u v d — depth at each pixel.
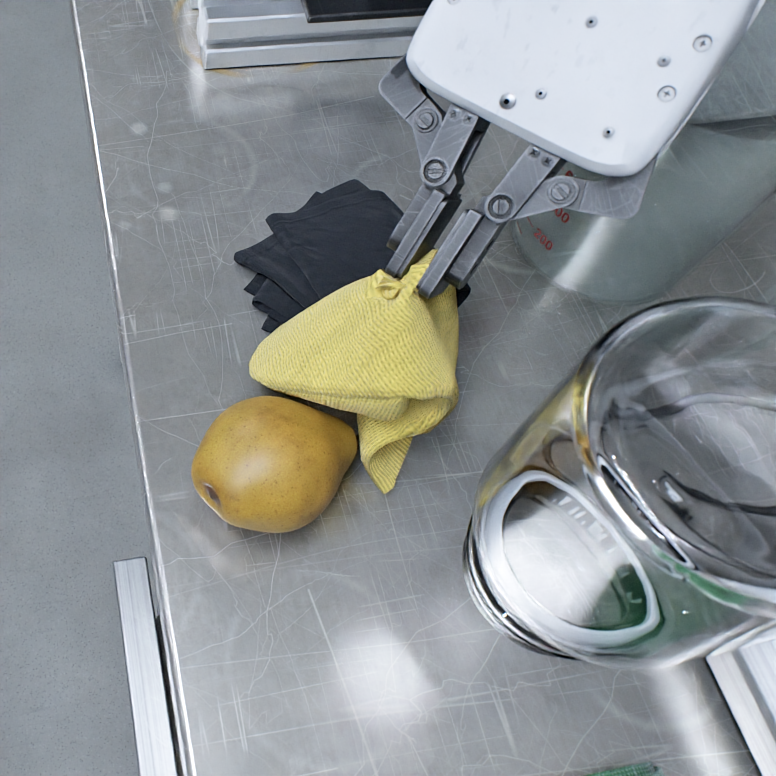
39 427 1.426
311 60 0.574
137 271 0.481
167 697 0.420
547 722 0.353
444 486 0.410
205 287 0.475
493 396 0.437
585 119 0.295
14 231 1.659
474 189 0.515
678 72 0.278
